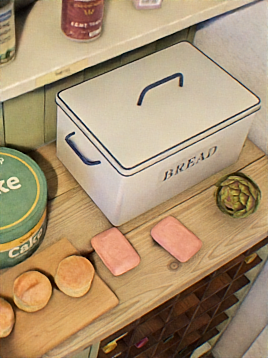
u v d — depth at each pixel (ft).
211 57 4.156
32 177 3.450
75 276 3.145
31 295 3.086
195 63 3.767
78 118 3.463
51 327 3.092
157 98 3.533
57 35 2.582
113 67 3.965
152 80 3.656
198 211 3.660
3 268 3.428
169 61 3.791
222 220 3.599
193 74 3.683
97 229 3.606
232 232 3.529
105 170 3.399
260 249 4.329
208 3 2.725
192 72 3.698
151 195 3.543
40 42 2.550
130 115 3.437
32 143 4.065
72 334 3.081
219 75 3.677
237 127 3.558
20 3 2.702
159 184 3.496
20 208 3.291
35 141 4.068
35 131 3.991
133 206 3.512
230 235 3.514
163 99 3.524
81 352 3.405
